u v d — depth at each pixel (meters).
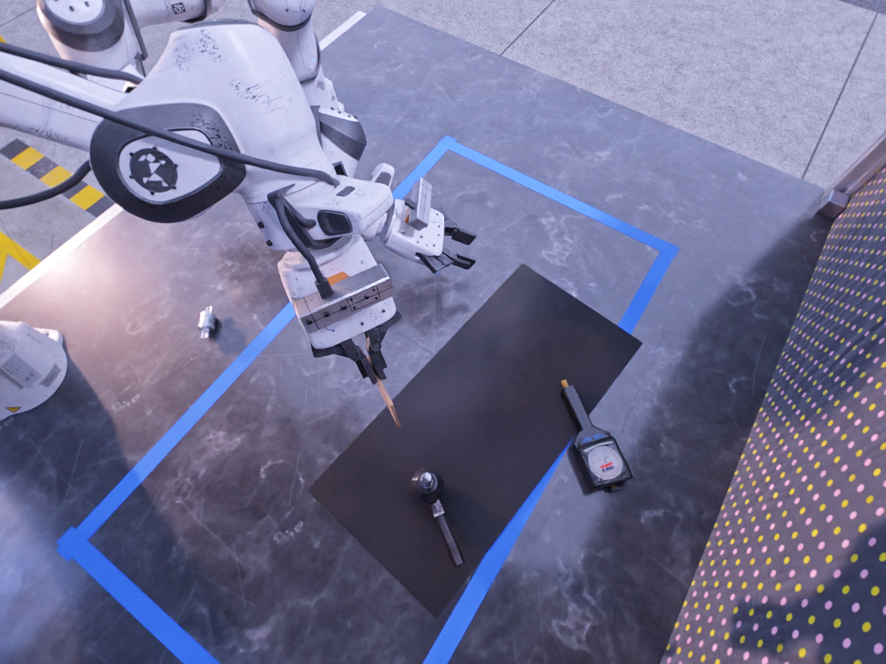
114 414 0.829
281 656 0.674
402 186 1.061
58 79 0.411
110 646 0.679
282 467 0.790
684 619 0.677
